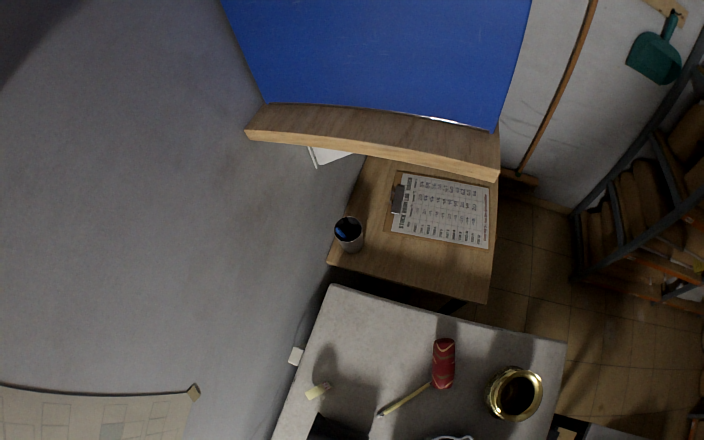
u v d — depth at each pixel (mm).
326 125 270
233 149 290
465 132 239
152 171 191
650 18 257
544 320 1158
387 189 793
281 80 266
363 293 574
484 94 198
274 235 435
